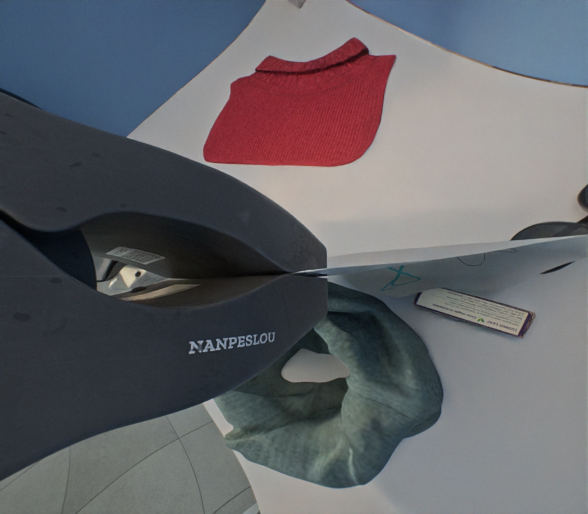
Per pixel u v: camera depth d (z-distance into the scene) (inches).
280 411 12.28
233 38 21.83
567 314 11.03
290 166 17.44
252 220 2.94
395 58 16.10
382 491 12.25
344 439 9.99
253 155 18.41
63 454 60.46
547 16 12.16
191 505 47.44
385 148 15.37
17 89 19.17
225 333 2.55
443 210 13.63
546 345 11.07
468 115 14.00
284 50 19.71
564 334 10.95
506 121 13.28
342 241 15.23
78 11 18.05
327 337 10.77
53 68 18.98
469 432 11.45
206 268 4.04
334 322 10.87
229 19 20.88
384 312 10.87
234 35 21.71
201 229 2.63
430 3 14.53
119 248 3.84
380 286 11.97
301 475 10.16
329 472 9.53
